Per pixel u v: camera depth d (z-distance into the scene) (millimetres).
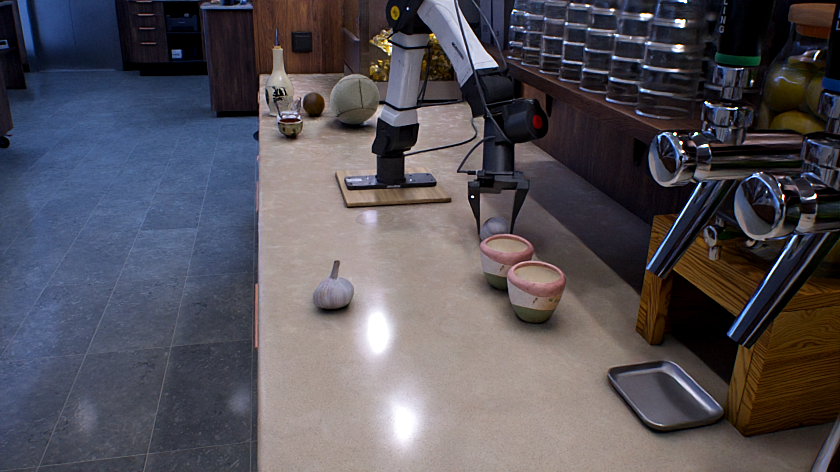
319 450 702
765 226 312
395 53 1349
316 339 905
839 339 717
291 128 1852
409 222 1312
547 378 834
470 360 868
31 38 7932
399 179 1468
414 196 1422
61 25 8055
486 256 1025
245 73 5958
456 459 695
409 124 1414
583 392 809
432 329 938
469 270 1118
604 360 875
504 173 1150
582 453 708
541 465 690
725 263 751
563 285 932
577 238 1259
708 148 385
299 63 2888
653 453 710
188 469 1935
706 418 745
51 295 2882
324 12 2836
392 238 1236
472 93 1190
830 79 304
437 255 1171
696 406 783
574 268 1136
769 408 729
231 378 2358
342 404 775
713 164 385
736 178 398
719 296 765
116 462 1952
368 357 868
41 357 2442
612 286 1076
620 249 1216
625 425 753
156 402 2219
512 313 986
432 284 1067
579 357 880
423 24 1317
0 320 2675
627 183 1409
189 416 2158
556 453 707
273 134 1920
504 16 1402
